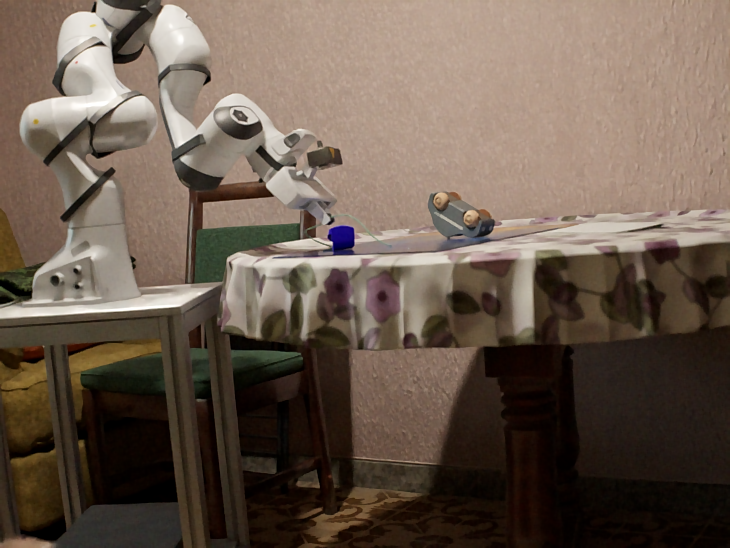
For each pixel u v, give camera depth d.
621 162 2.528
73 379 2.681
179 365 1.740
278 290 1.662
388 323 1.512
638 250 1.435
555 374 1.639
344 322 1.574
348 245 1.986
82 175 1.882
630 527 2.464
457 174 2.772
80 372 2.707
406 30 2.805
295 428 3.149
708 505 2.482
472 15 2.696
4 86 3.703
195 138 1.958
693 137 2.425
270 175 2.023
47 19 3.547
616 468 2.617
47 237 3.652
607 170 2.550
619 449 2.608
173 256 3.336
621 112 2.514
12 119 3.694
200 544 1.764
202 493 1.781
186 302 1.781
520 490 1.722
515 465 1.723
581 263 1.436
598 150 2.557
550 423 1.727
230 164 1.986
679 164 2.451
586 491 2.654
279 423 3.042
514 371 1.668
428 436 2.904
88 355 2.851
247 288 1.766
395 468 2.959
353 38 2.896
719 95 2.379
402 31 2.811
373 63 2.870
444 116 2.773
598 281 1.435
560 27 2.572
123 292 1.910
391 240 2.201
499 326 1.455
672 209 2.472
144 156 3.359
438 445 2.890
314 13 2.955
